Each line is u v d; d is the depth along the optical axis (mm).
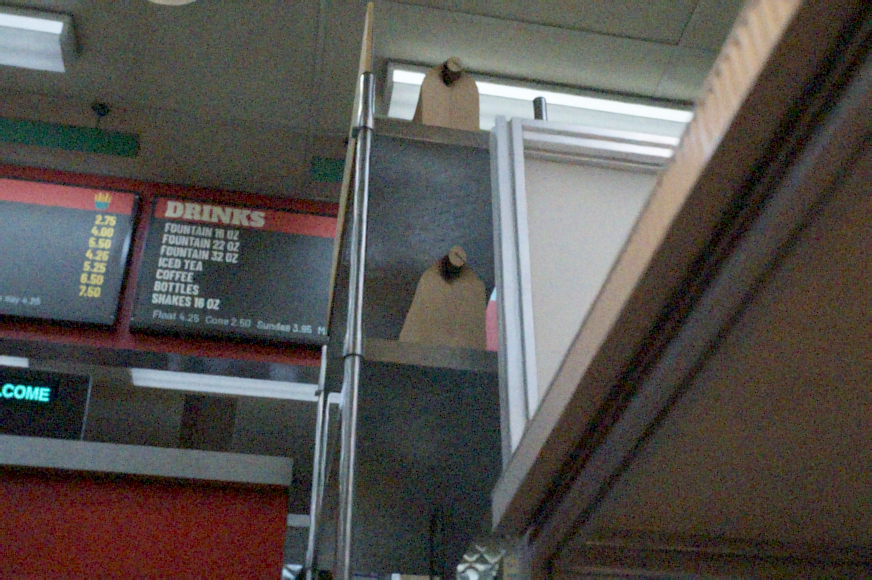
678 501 1039
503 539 6086
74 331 3356
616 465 880
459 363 1389
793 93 537
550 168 1452
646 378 759
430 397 1454
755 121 555
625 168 1472
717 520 1083
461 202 1730
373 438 1566
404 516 1834
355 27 3139
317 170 3460
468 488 1728
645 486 1007
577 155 1455
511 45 3201
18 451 1393
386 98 3253
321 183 3763
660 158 1454
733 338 684
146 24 3128
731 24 3132
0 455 1386
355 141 1804
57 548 1363
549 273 1348
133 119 3478
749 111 549
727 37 3176
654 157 1453
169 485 1440
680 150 631
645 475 985
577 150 1440
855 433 908
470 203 1732
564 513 948
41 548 1359
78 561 1359
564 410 841
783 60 518
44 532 1371
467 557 5982
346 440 1283
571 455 940
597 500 933
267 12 3090
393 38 3176
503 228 1324
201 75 3307
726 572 1103
